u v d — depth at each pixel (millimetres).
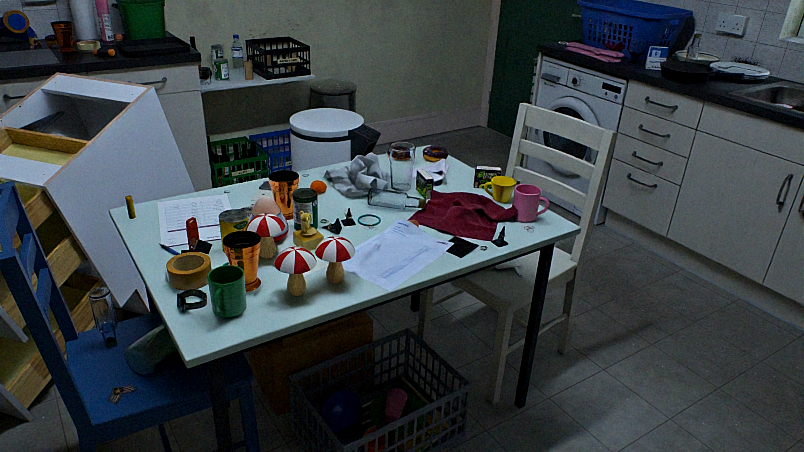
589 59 3229
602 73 3216
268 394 2178
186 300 1458
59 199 2019
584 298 2866
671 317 2761
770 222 2656
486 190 2000
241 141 3938
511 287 2099
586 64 3253
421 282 1575
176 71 2973
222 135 3850
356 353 2119
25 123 2351
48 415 2102
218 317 1405
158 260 1609
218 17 3537
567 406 2243
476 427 2135
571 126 2194
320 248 1489
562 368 2426
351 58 4128
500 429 2132
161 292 1483
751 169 2672
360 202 1963
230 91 3760
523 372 2148
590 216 2180
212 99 3719
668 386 2360
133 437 2034
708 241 2923
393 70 4354
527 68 4458
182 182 2636
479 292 2140
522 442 2085
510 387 2319
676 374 2423
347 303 1475
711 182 2841
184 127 3109
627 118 3143
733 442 2124
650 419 2203
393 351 2474
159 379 1637
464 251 1702
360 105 4324
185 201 1915
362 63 4191
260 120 3950
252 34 3687
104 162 2181
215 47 3486
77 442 2006
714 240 2896
